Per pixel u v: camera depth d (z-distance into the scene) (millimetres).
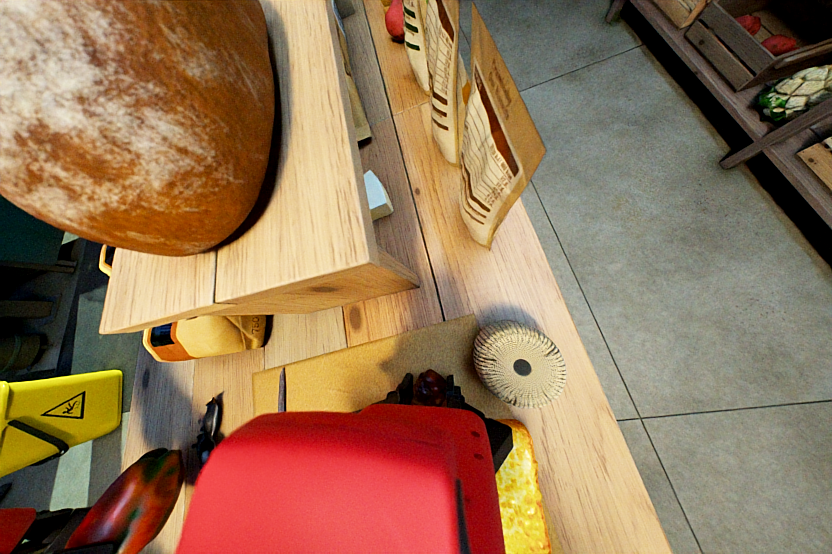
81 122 72
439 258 291
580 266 958
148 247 107
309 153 132
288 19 174
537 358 177
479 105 153
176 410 339
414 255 301
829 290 751
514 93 110
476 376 247
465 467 113
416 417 156
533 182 1098
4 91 65
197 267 133
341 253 109
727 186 893
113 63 74
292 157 135
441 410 166
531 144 106
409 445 50
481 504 96
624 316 876
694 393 774
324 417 61
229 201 106
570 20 1270
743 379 752
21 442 1094
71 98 70
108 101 74
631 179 989
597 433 210
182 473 268
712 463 724
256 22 137
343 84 153
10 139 69
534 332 186
